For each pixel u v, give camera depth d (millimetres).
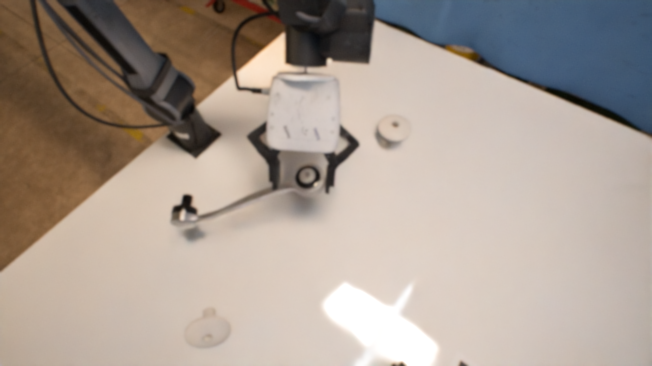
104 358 475
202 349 477
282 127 415
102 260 547
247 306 503
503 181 593
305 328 486
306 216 573
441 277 515
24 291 526
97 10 399
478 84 710
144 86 487
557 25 598
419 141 642
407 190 591
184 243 556
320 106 400
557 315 483
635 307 484
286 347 474
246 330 487
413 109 682
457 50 1747
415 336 475
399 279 515
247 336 483
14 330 498
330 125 412
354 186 599
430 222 560
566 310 485
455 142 638
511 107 676
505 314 486
